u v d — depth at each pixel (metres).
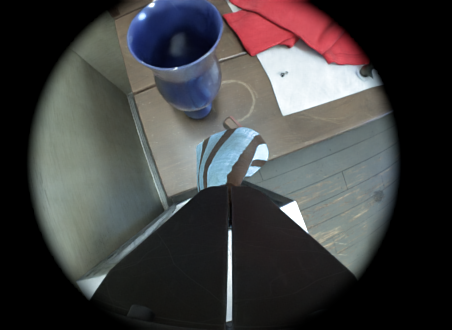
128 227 0.531
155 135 0.289
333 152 1.031
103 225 0.424
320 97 0.284
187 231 0.059
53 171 0.323
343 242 1.003
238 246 0.051
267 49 0.290
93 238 0.371
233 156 0.145
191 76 0.141
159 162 0.287
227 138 0.204
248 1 0.289
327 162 1.029
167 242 0.054
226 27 0.295
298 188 1.027
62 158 0.361
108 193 0.496
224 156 0.149
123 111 0.813
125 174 0.637
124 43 0.299
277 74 0.287
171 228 0.061
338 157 1.029
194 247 0.051
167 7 0.130
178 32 0.158
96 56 0.582
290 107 0.284
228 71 0.291
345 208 1.013
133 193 0.646
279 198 0.287
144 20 0.129
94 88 0.600
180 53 0.202
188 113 0.276
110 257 0.354
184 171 0.285
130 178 0.665
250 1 0.287
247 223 0.062
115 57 0.633
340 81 0.285
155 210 0.784
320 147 1.034
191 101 0.181
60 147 0.363
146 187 0.780
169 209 0.813
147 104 0.292
